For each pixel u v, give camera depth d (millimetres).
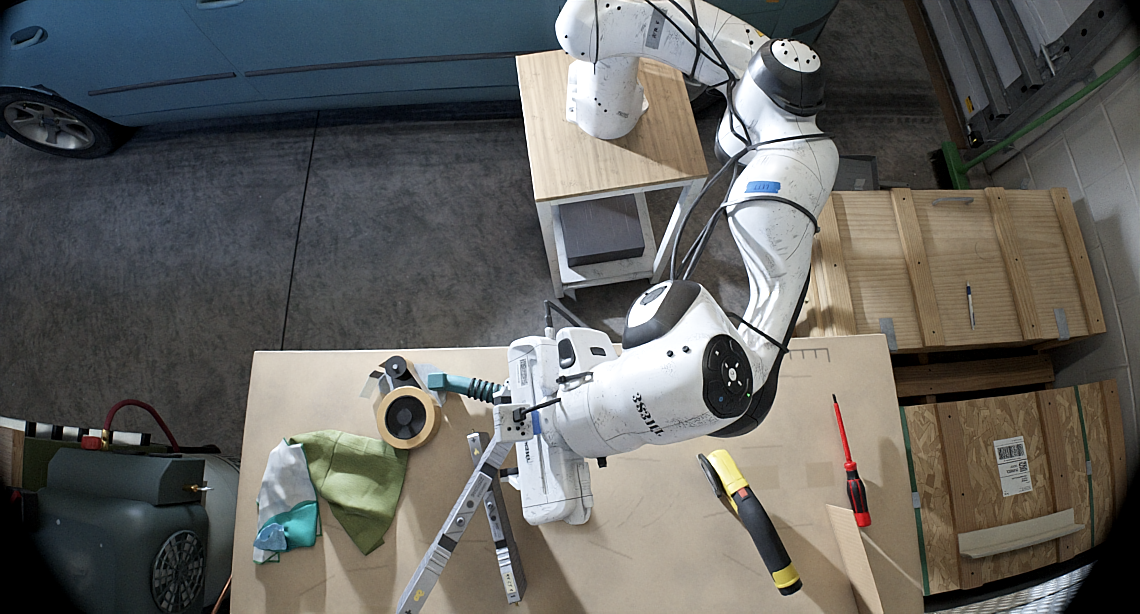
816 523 905
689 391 426
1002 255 1510
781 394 984
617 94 1046
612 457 958
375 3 1474
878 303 1477
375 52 1675
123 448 1254
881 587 862
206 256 2049
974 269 1499
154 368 1900
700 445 959
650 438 461
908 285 1491
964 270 1499
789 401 979
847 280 1484
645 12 804
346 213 2090
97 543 791
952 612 339
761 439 959
